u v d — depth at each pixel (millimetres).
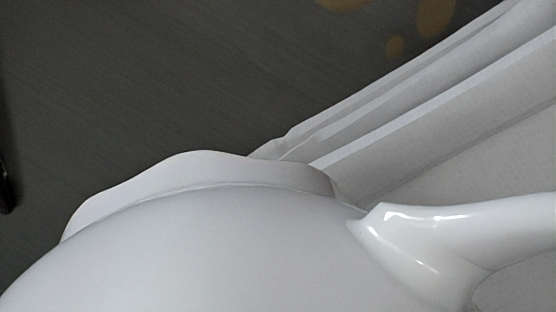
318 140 265
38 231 413
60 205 401
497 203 126
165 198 142
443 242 130
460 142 232
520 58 222
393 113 251
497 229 125
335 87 328
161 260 128
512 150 232
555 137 228
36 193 404
